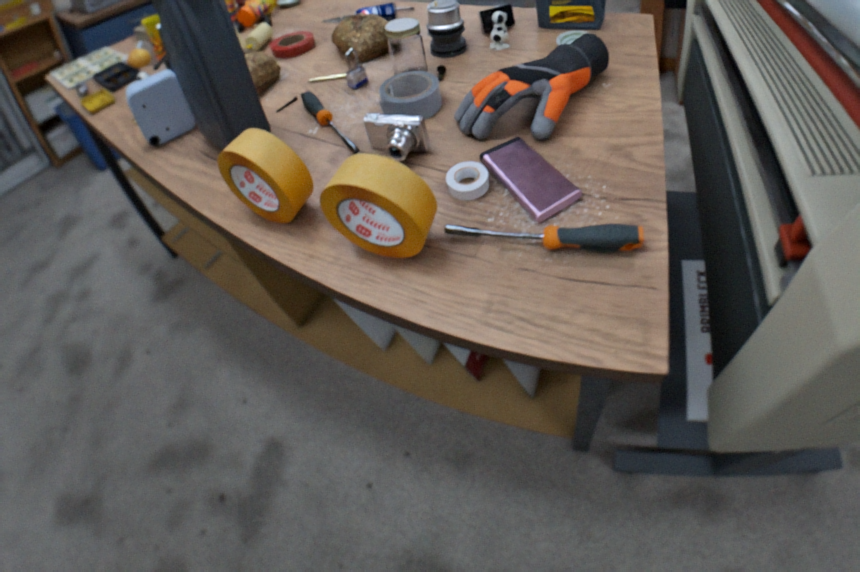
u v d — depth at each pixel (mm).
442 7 819
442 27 823
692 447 453
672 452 542
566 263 360
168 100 488
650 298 311
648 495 449
